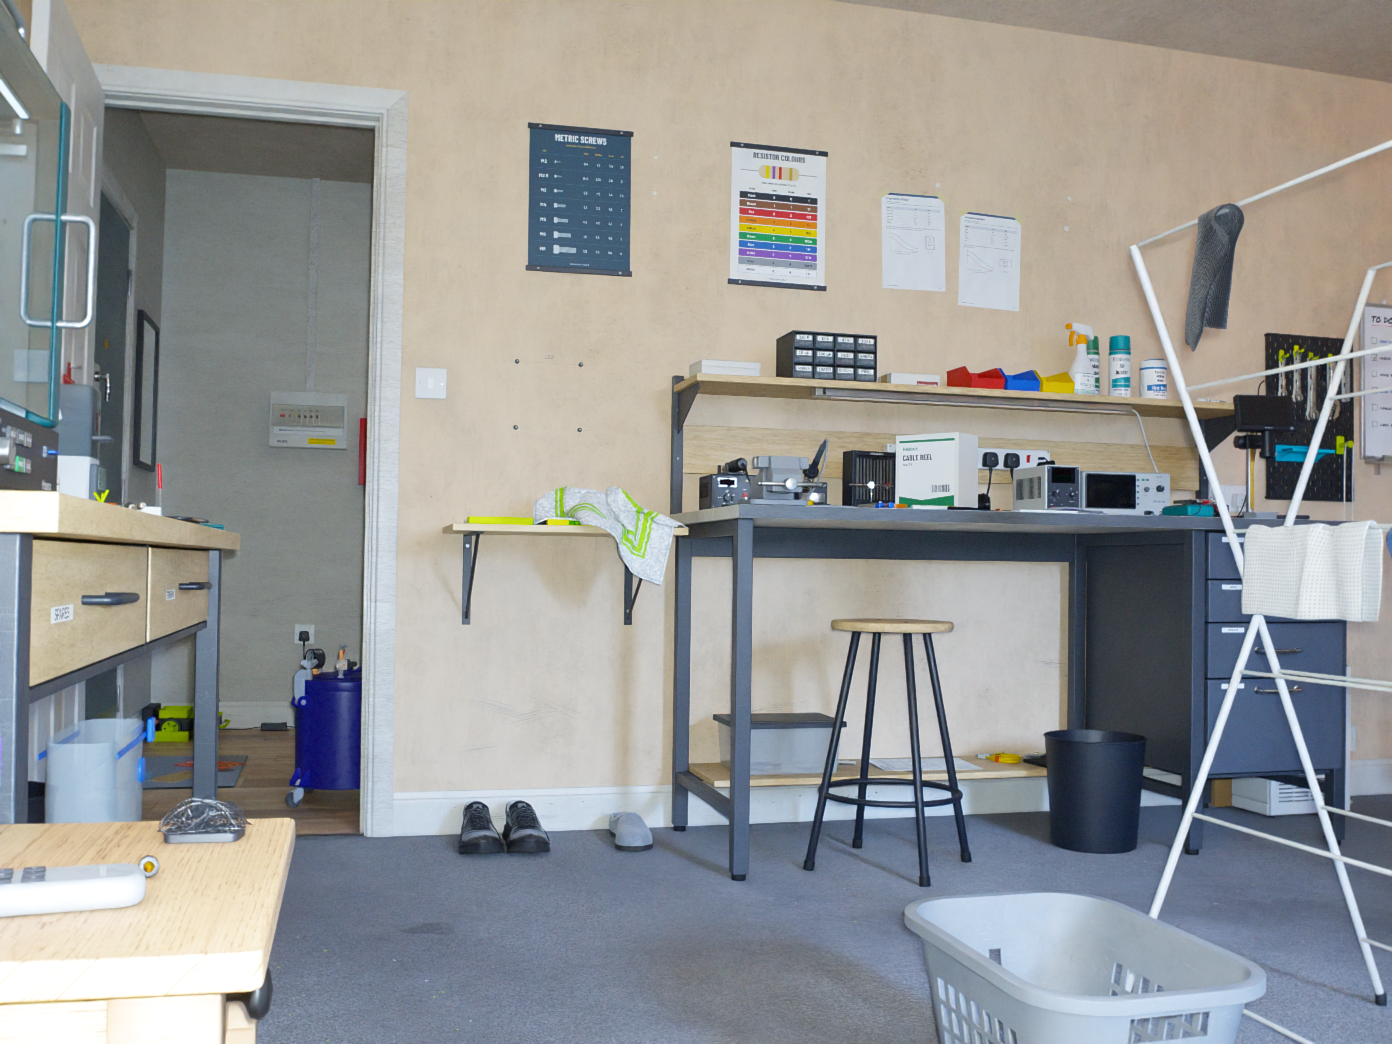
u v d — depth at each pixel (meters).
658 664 3.730
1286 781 3.699
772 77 3.862
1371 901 2.907
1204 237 1.908
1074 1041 1.490
